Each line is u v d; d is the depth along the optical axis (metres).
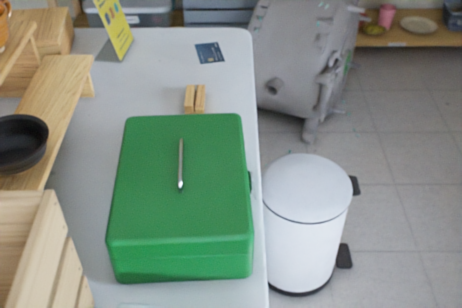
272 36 1.741
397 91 2.230
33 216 0.453
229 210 0.603
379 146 1.948
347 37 1.817
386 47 2.523
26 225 0.461
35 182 0.669
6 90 0.926
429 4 2.559
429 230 1.631
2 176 0.678
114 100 0.929
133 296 0.616
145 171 0.655
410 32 2.372
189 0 2.192
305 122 1.935
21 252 0.489
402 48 2.514
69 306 0.488
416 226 1.644
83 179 0.772
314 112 1.789
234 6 2.211
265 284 0.629
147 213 0.600
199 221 0.590
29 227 0.463
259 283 0.629
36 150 0.650
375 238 1.608
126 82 0.974
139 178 0.645
